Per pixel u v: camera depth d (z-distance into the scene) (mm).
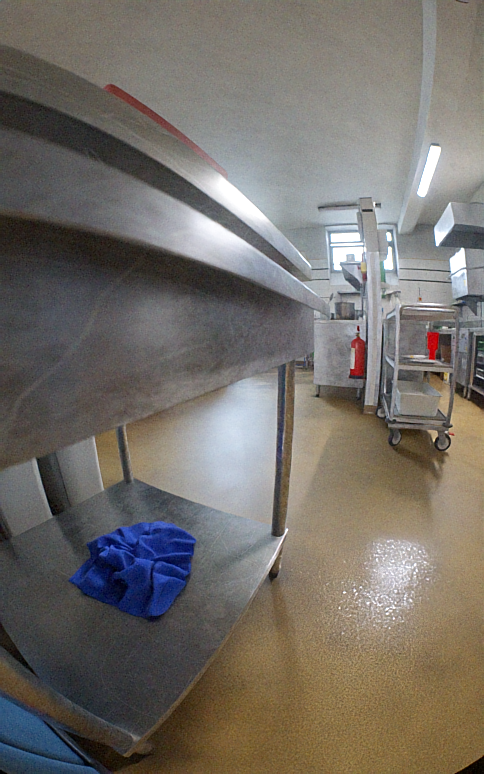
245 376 227
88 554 539
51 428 81
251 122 2093
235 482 1301
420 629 376
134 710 172
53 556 500
